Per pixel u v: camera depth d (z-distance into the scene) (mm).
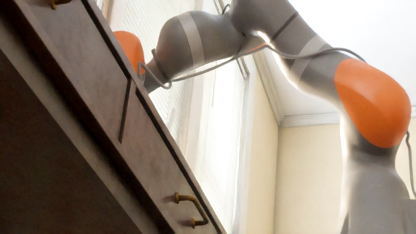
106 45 1066
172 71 1944
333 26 4009
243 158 3846
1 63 844
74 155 1001
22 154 1102
